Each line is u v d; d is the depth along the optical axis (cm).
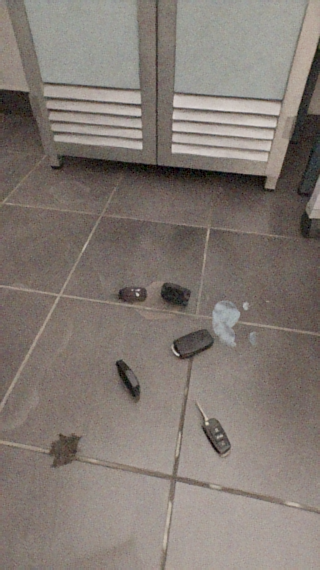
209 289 74.7
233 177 108.6
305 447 52.0
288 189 104.0
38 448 51.5
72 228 89.2
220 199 99.6
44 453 50.8
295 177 109.1
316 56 106.4
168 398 57.2
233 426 54.1
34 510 46.1
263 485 48.4
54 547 43.4
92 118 94.7
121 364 56.4
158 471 49.4
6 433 52.9
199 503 46.8
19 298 72.1
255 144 91.6
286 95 81.4
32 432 53.0
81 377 59.7
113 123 94.1
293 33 73.6
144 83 85.2
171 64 81.2
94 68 85.6
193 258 81.6
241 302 72.2
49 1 77.7
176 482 48.5
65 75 88.1
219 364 61.8
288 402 56.9
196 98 86.7
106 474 49.1
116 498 47.1
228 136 92.3
